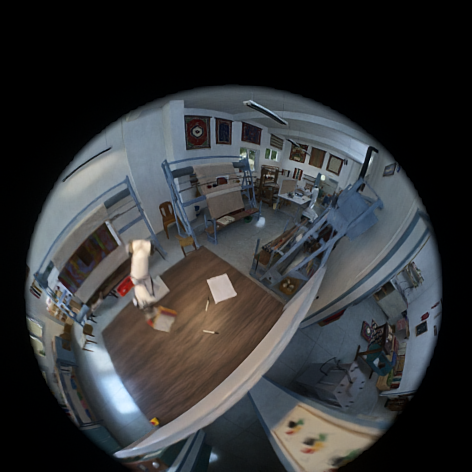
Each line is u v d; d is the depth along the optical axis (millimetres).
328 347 1566
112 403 797
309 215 3291
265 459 530
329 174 3047
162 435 263
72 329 1292
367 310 1882
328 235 2350
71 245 788
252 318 1074
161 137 834
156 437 251
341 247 1696
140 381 707
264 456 584
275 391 753
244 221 3259
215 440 826
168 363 839
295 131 1396
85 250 1052
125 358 792
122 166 892
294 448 146
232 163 2041
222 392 498
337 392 594
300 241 1124
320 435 137
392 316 1510
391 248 314
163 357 861
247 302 1151
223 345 950
